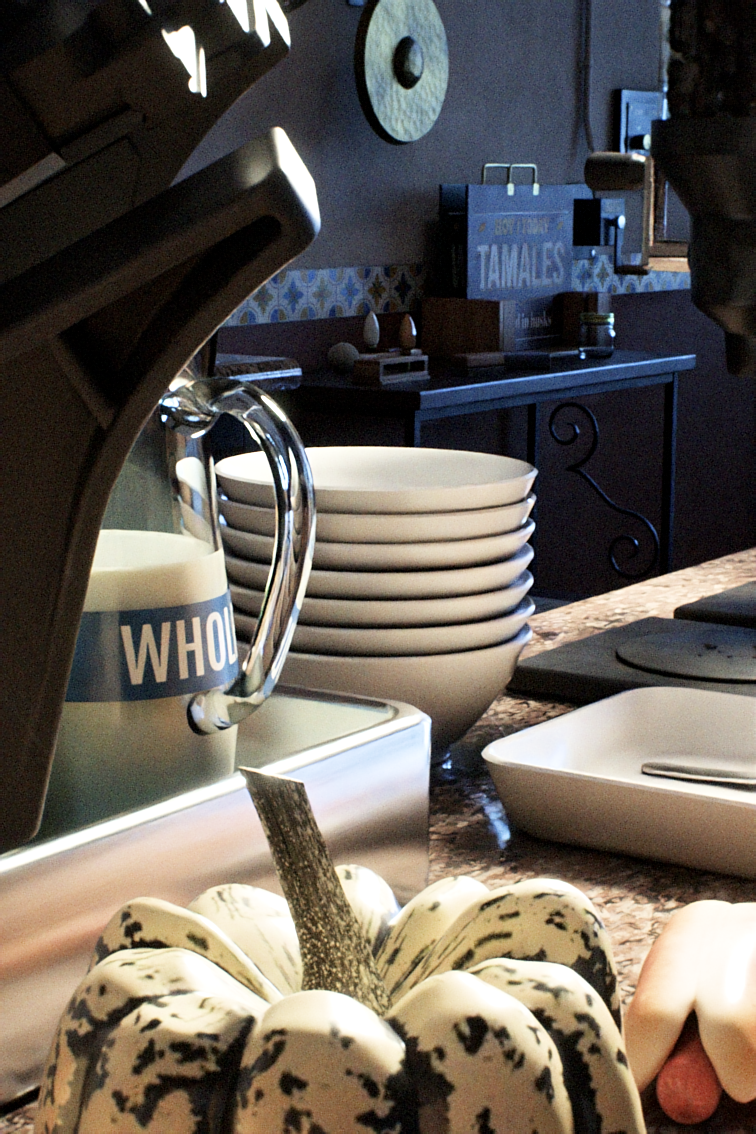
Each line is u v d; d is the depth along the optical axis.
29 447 0.315
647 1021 0.664
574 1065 0.394
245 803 0.746
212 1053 0.381
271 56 0.365
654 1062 0.660
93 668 0.759
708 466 6.218
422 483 1.120
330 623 1.004
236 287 0.289
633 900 0.865
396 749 0.820
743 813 0.874
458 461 1.115
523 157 5.224
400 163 4.804
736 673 1.171
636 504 5.881
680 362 5.036
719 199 1.136
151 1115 0.378
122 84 0.293
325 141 4.570
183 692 0.771
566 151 5.387
